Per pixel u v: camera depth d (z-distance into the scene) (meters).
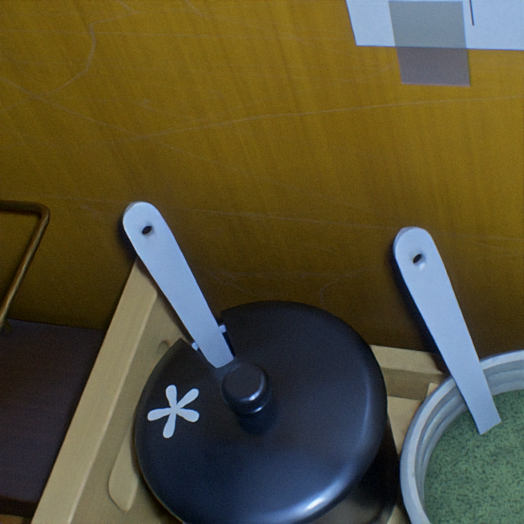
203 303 0.326
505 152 0.272
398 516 0.341
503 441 0.312
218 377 0.320
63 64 0.291
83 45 0.283
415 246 0.286
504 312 0.329
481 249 0.307
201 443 0.310
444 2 0.238
